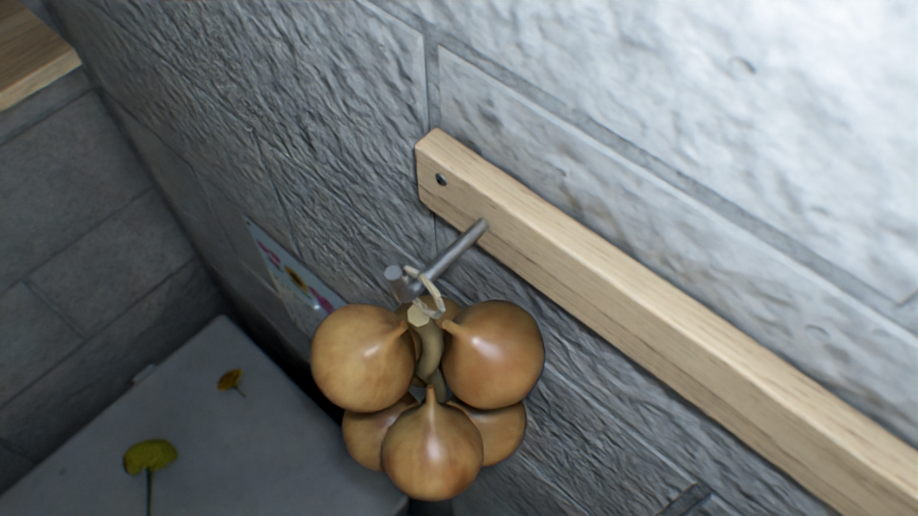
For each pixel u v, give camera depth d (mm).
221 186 803
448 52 307
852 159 197
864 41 172
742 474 365
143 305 1276
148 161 1046
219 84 563
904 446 253
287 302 982
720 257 265
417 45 319
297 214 652
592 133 276
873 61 174
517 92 292
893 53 169
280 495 1108
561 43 251
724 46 203
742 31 196
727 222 252
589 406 453
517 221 319
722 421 305
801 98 196
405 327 363
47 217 1002
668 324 285
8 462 1235
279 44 428
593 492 564
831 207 213
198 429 1171
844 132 193
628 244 303
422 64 328
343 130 444
